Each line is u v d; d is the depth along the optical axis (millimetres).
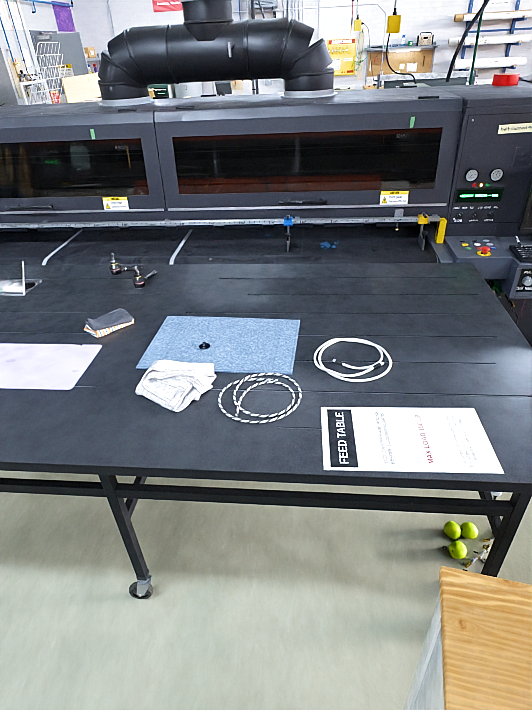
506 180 2115
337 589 1782
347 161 2888
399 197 2201
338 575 1829
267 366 1457
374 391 1336
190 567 1886
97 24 9941
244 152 2895
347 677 1535
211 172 3003
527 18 9209
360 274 2001
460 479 1059
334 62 9923
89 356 1556
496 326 1598
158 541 1992
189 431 1233
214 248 2338
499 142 2029
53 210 2399
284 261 2186
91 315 1804
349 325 1650
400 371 1410
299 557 1900
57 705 1508
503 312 1675
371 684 1516
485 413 1238
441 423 1213
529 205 2036
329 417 1253
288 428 1229
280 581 1819
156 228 2425
